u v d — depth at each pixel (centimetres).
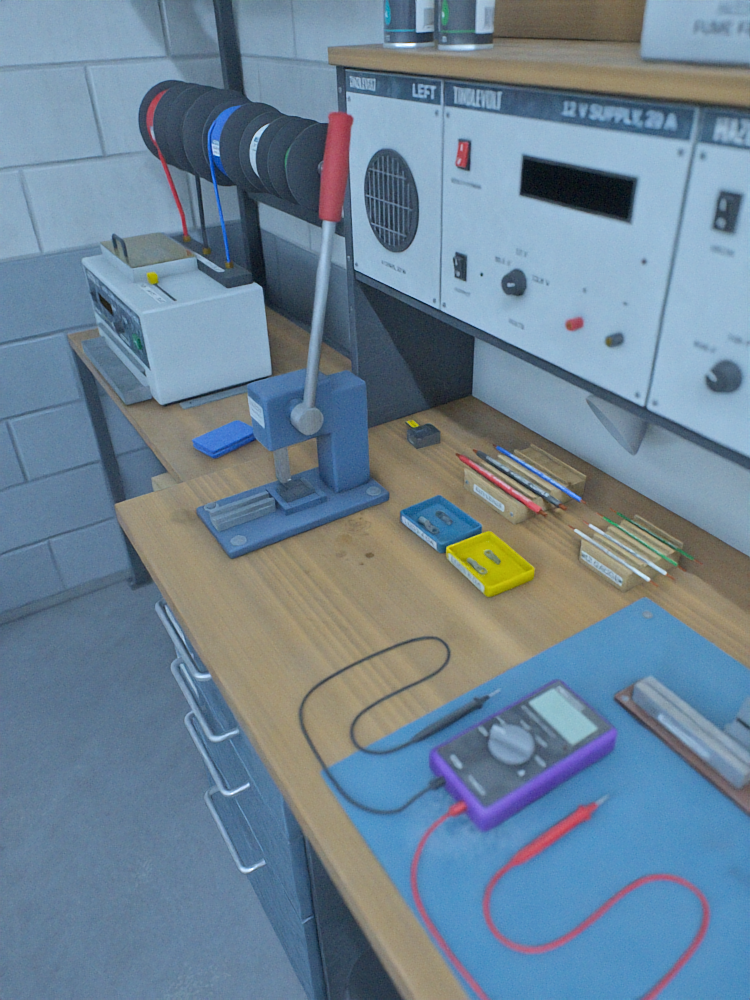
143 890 156.7
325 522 109.0
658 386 73.2
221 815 149.7
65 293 196.7
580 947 60.0
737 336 64.3
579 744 72.1
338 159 83.5
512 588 96.6
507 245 85.1
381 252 108.0
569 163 73.7
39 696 201.5
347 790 72.4
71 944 148.1
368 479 114.7
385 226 104.8
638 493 114.0
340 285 178.4
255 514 107.9
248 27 176.4
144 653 213.8
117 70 180.0
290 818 95.6
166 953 146.2
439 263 97.2
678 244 66.4
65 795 176.0
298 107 168.6
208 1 183.6
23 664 211.4
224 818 147.1
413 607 94.1
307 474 117.9
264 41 172.1
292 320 208.4
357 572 100.1
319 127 122.3
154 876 159.2
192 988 140.9
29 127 175.7
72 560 233.7
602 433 116.9
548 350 84.9
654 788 71.7
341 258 173.8
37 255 189.1
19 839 167.0
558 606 93.5
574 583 97.1
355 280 117.8
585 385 82.3
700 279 65.6
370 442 129.1
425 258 99.3
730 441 68.3
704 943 60.0
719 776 71.7
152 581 240.3
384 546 104.6
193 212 204.9
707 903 62.6
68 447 216.3
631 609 92.5
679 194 64.7
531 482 111.8
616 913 62.1
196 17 183.8
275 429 101.3
